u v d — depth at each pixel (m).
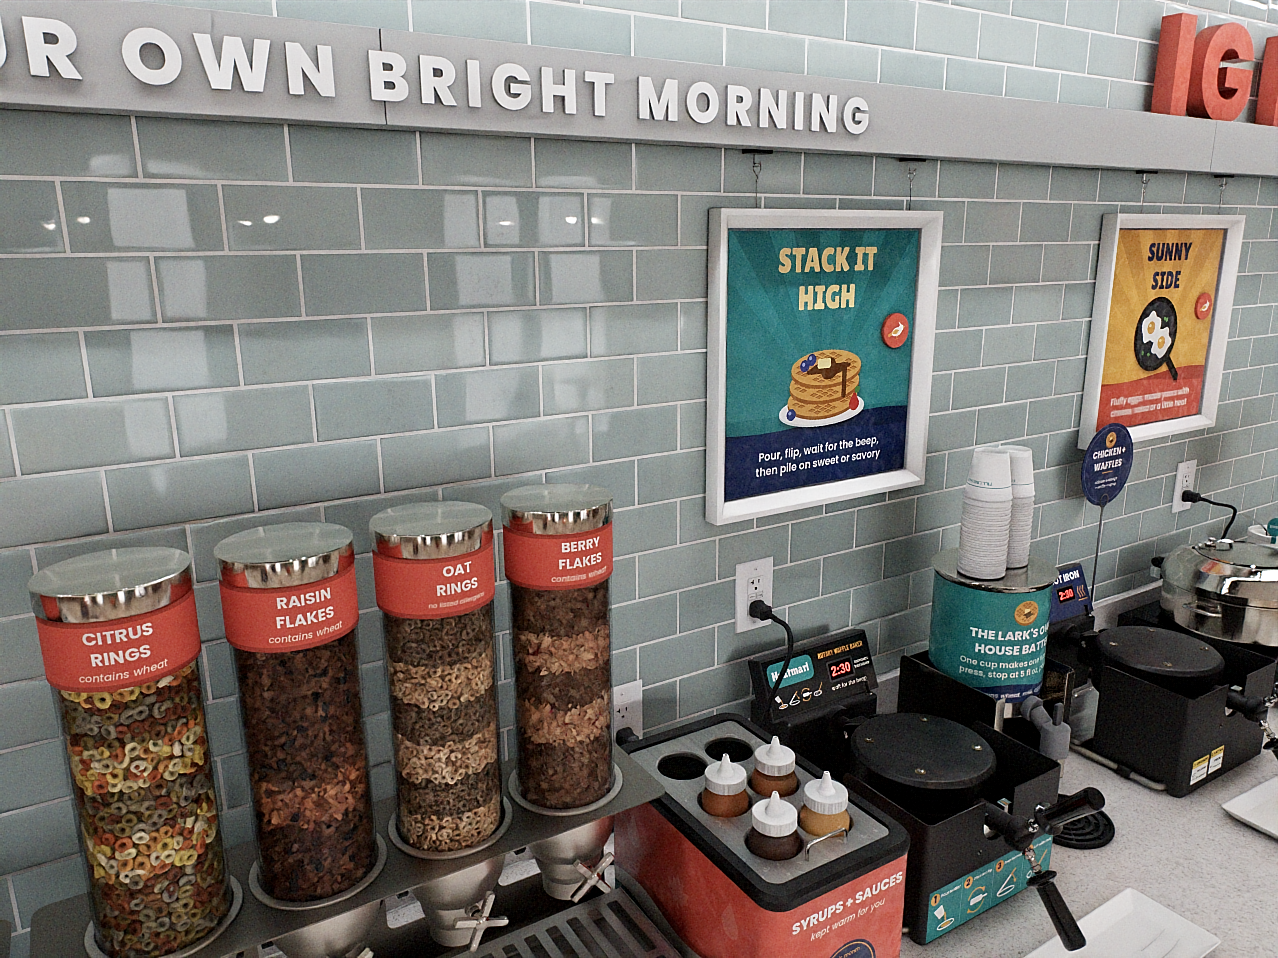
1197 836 1.476
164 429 1.061
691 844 1.136
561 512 1.001
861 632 1.627
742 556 1.562
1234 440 2.349
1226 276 2.127
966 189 1.661
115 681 0.799
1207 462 2.301
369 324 1.159
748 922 1.050
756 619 1.602
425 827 1.018
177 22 0.915
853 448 1.630
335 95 1.004
